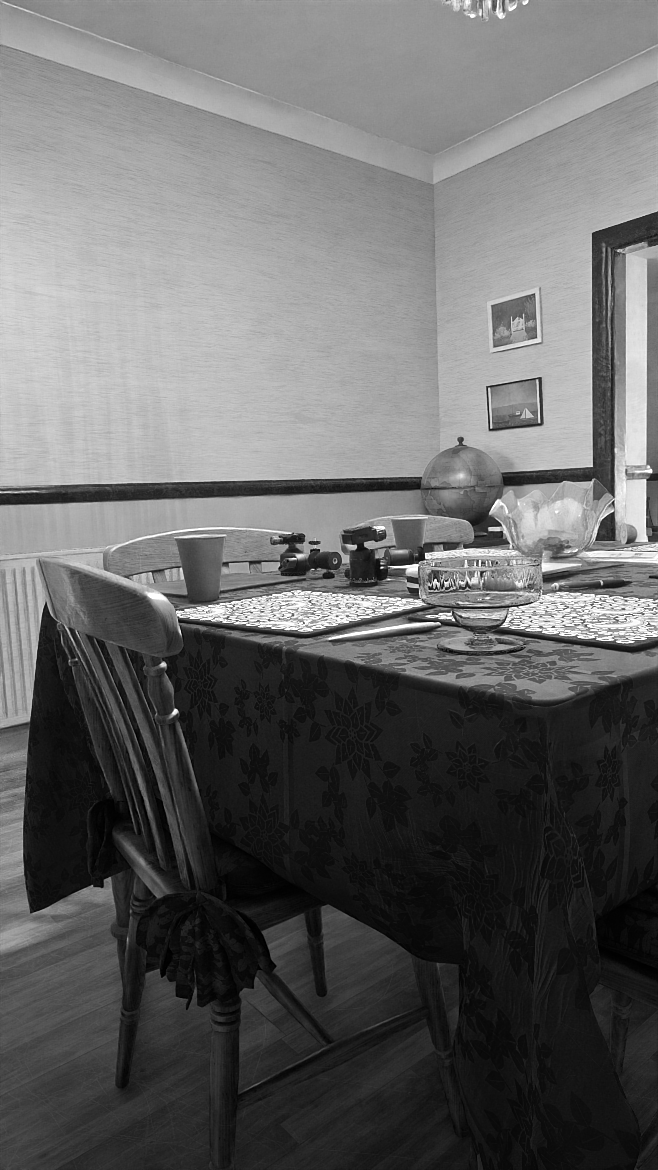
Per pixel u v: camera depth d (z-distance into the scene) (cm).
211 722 97.0
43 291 281.1
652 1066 120.6
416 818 69.8
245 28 278.6
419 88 325.0
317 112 341.8
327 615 102.5
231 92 319.4
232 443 335.5
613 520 343.2
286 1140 109.5
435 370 412.9
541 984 55.6
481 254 384.7
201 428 325.4
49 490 284.8
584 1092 52.8
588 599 107.3
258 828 88.8
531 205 359.9
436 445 416.8
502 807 63.2
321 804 80.6
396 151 380.2
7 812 231.9
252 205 335.0
